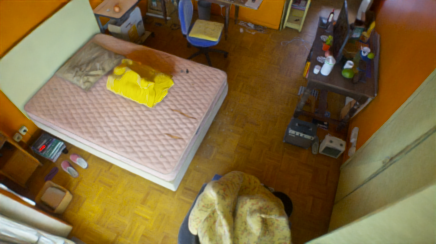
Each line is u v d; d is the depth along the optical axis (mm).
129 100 2602
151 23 4163
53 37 2620
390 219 822
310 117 3039
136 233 2372
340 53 2488
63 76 2738
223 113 3174
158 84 2483
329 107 3262
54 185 2538
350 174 2366
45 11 2493
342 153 2892
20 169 2430
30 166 2552
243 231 1575
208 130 3031
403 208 745
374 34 3177
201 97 2638
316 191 2637
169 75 2561
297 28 4084
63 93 2635
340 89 2464
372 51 2769
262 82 3479
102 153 2453
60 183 2620
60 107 2535
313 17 4379
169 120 2467
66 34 2773
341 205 2279
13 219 1622
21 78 2422
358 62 2653
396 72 2170
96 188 2606
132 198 2560
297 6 4265
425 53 1707
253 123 3099
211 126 3063
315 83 2563
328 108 3252
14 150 2320
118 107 2552
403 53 2137
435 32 1627
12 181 2604
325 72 2504
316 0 4710
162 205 2529
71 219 2417
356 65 2625
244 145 2927
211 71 2851
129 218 2448
